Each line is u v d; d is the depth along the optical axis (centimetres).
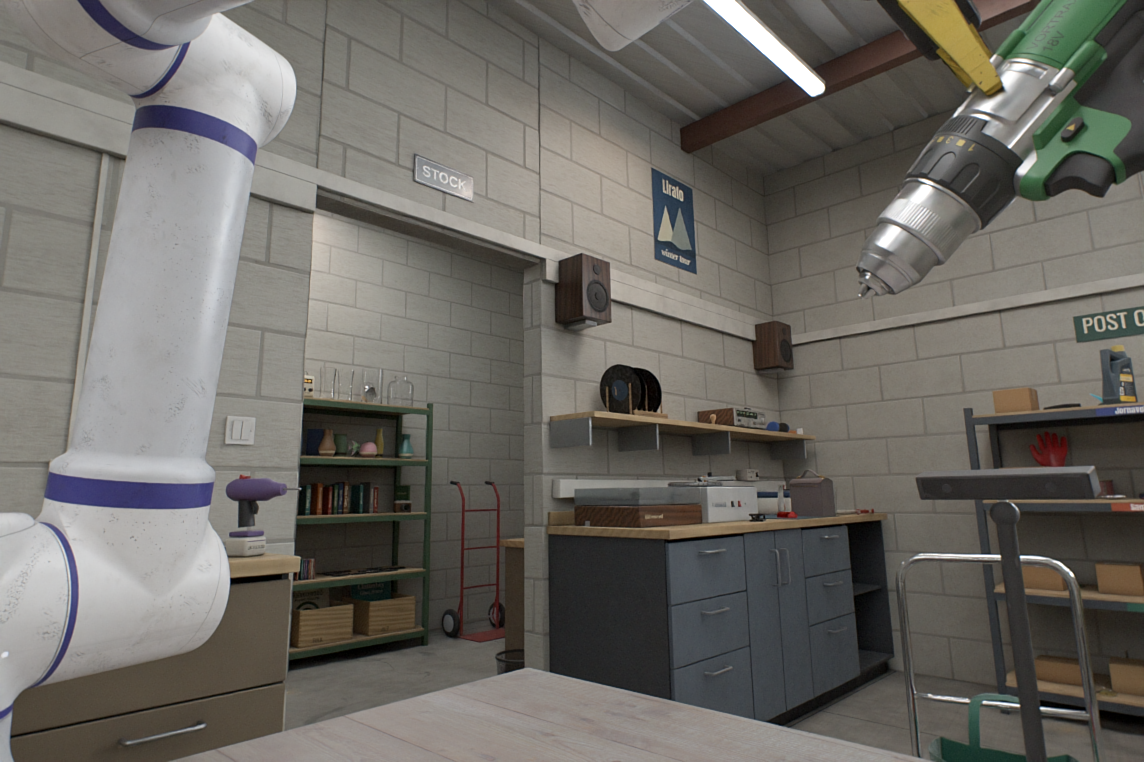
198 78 75.9
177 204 74.6
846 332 439.7
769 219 492.2
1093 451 346.7
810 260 466.4
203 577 76.2
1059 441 357.1
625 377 323.6
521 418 636.4
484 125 307.2
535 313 318.5
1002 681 321.7
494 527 596.0
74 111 190.9
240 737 146.5
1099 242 355.6
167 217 74.1
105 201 196.1
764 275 480.6
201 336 76.1
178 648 76.0
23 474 174.3
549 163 335.0
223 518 206.6
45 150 187.5
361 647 478.3
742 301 452.9
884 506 413.6
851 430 432.9
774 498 404.4
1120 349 319.3
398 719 97.4
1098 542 340.9
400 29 281.1
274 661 153.6
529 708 101.6
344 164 253.6
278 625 155.3
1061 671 319.1
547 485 303.8
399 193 269.1
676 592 254.4
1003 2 306.1
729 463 413.5
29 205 183.2
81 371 185.4
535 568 298.0
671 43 350.2
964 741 285.4
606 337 347.5
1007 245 384.9
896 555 405.5
